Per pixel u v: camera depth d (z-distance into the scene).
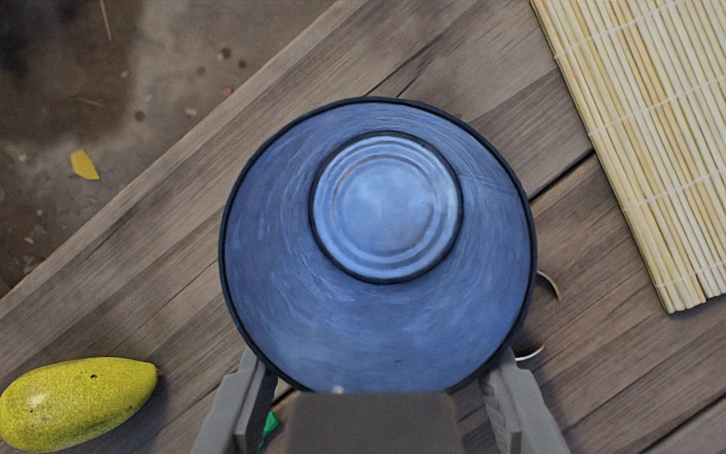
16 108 1.429
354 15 0.382
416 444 0.106
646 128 0.370
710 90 0.366
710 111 0.368
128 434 0.424
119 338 0.417
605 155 0.374
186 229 0.405
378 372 0.233
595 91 0.369
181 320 0.412
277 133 0.194
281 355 0.214
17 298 0.419
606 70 0.368
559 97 0.379
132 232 0.408
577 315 0.394
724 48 0.362
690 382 0.394
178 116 1.405
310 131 0.230
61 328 0.419
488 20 0.377
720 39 0.361
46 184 1.445
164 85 1.399
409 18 0.380
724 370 0.391
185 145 0.399
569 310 0.394
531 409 0.177
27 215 1.457
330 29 0.384
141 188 0.404
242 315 0.207
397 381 0.222
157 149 1.417
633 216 0.377
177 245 0.407
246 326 0.205
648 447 0.406
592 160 0.383
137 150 1.421
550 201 0.387
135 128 1.415
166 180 0.402
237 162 0.398
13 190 1.452
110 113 1.415
